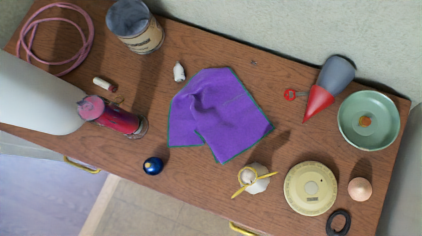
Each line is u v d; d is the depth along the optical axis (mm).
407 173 553
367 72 578
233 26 599
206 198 552
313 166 533
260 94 598
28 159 1377
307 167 532
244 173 447
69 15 644
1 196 1340
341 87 543
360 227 537
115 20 586
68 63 618
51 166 1369
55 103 505
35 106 472
